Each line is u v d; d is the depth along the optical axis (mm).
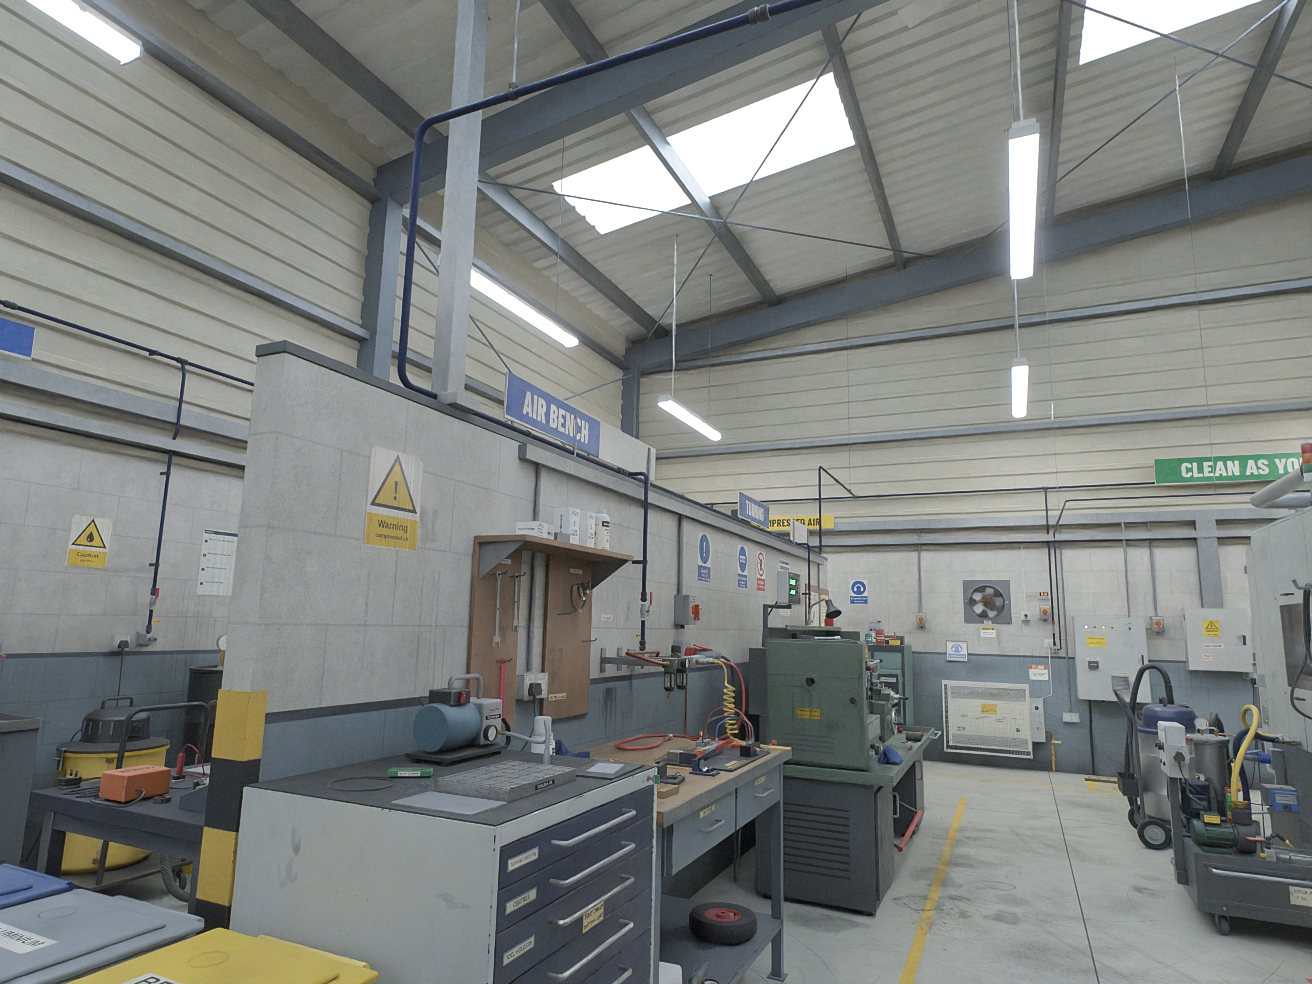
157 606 4597
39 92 4159
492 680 2506
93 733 3779
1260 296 7707
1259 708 7176
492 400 7732
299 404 1895
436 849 1464
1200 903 3620
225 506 5026
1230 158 7437
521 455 2722
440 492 2350
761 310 9700
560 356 8986
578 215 7691
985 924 3676
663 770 2445
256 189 5357
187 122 4939
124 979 1283
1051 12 5732
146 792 1962
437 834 1468
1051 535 8067
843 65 5871
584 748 3054
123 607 4421
